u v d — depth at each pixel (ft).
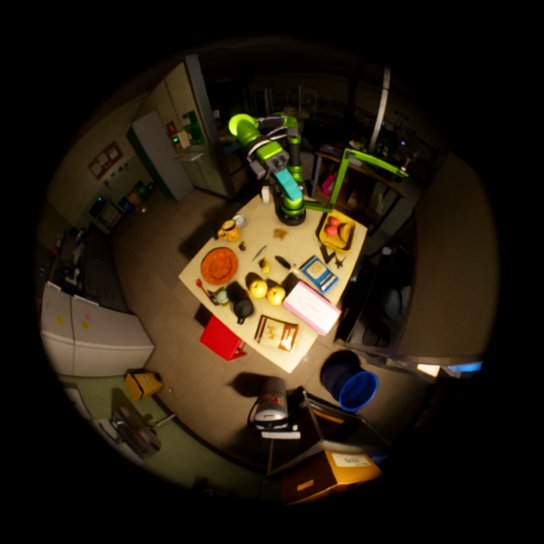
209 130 3.089
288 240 2.479
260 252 2.398
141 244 6.218
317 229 2.531
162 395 3.118
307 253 2.348
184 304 4.647
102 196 4.824
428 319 0.912
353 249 2.307
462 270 0.503
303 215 2.497
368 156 1.175
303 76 5.433
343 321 3.987
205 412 2.958
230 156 9.175
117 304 3.767
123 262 5.914
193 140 3.567
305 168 4.821
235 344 2.707
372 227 5.322
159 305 4.689
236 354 3.031
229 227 2.524
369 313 3.196
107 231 7.061
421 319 1.049
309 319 1.689
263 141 0.700
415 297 1.389
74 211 2.943
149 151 3.701
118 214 6.914
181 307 4.608
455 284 0.598
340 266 2.204
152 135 3.182
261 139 0.679
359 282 4.428
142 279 5.263
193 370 3.666
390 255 3.660
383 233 5.157
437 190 1.116
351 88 4.407
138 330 3.776
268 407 1.807
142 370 3.517
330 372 2.903
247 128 0.655
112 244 6.931
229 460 1.631
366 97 4.492
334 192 1.963
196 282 2.272
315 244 2.405
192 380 3.506
